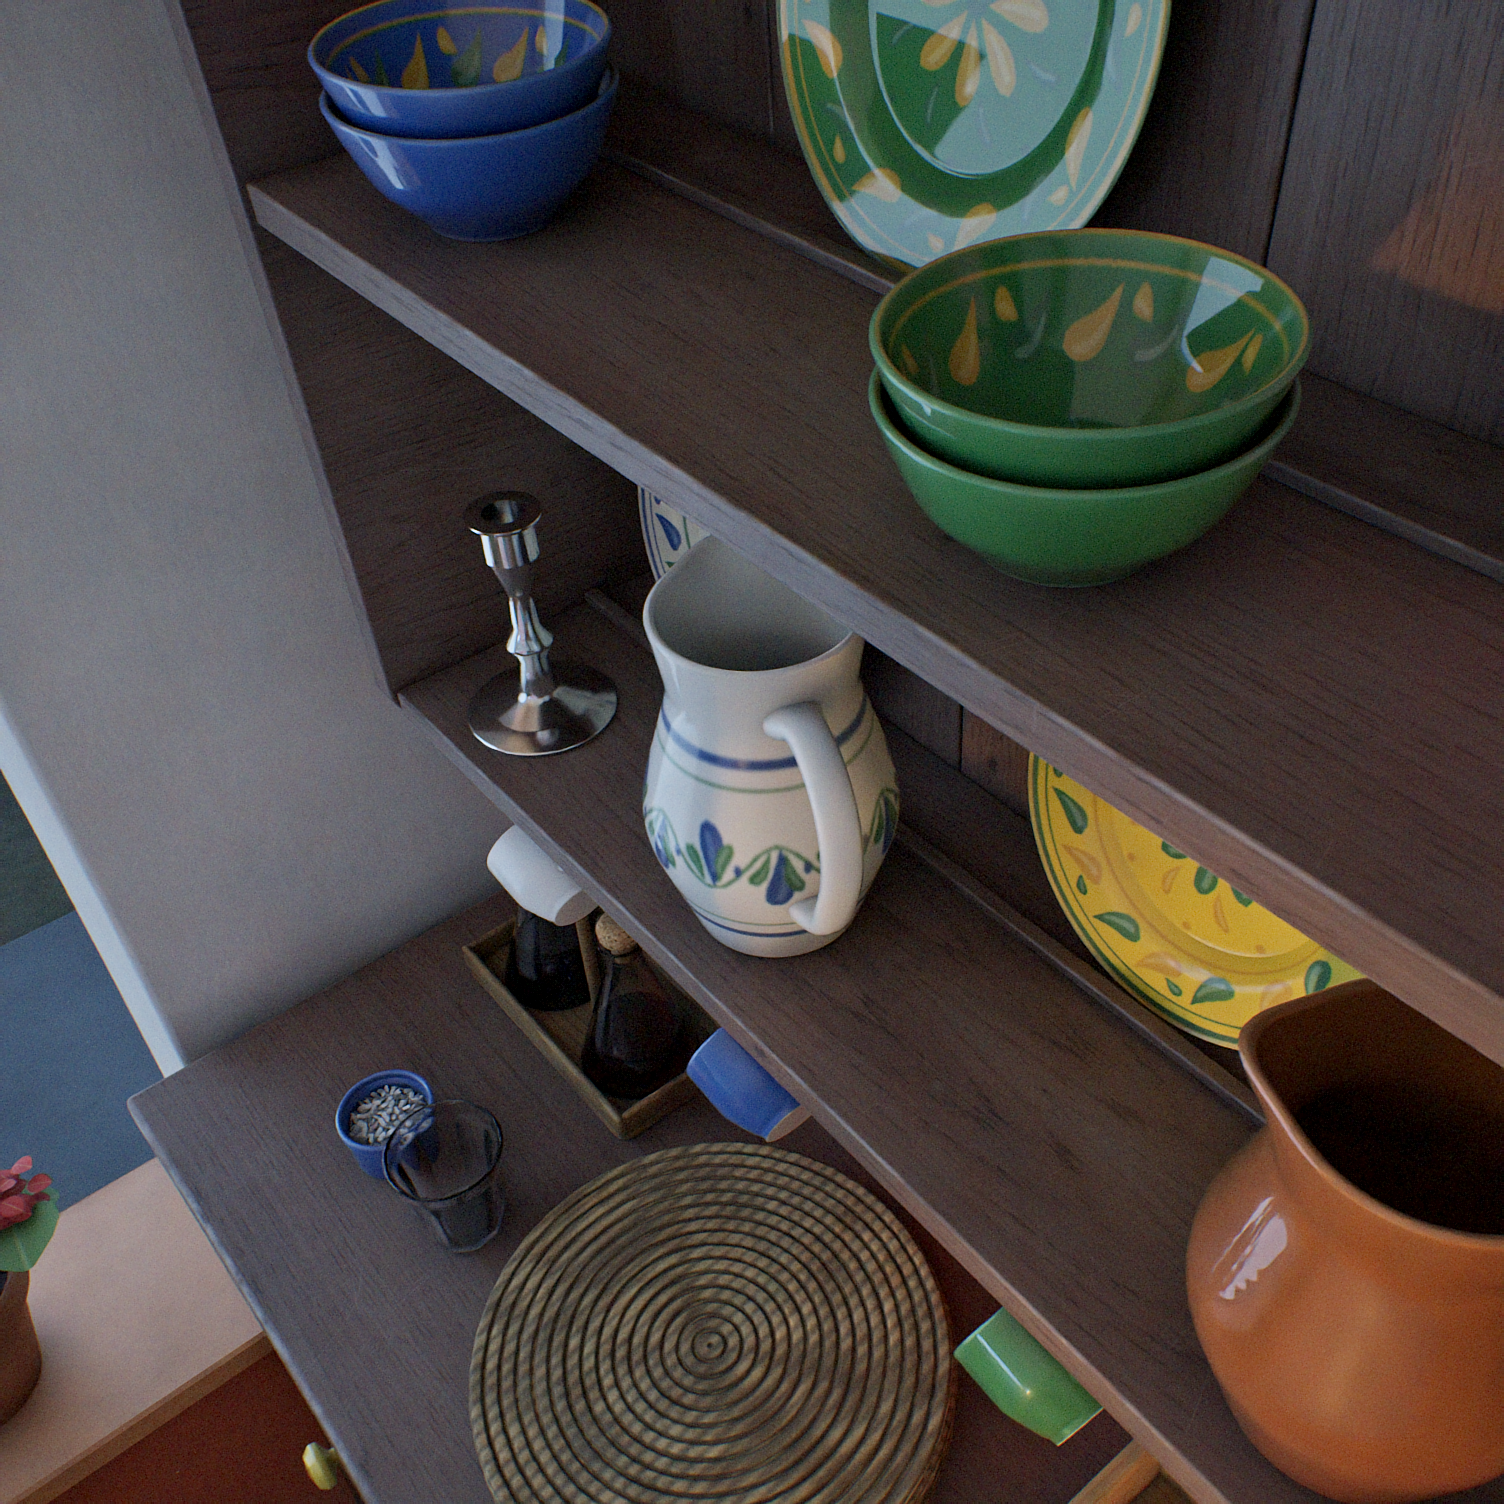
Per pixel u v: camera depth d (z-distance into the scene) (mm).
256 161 755
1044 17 576
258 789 1180
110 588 1026
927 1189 689
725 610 741
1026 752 825
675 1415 964
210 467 1025
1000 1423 1001
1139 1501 958
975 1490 973
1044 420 514
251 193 755
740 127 773
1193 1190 683
